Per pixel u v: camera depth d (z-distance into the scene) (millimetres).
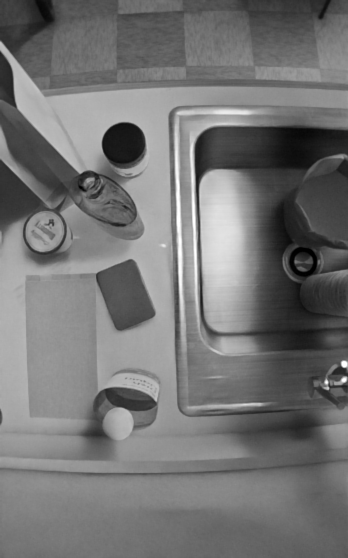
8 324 602
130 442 565
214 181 779
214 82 613
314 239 649
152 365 598
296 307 769
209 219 776
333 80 1538
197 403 593
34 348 598
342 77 1539
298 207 621
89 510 396
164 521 374
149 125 611
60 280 602
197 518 378
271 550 314
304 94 612
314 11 1551
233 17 1552
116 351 599
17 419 596
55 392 595
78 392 595
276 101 611
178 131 608
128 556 314
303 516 366
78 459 497
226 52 1546
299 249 772
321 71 1540
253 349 620
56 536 342
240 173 779
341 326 766
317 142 663
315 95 611
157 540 339
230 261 773
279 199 776
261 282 771
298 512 375
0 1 1566
